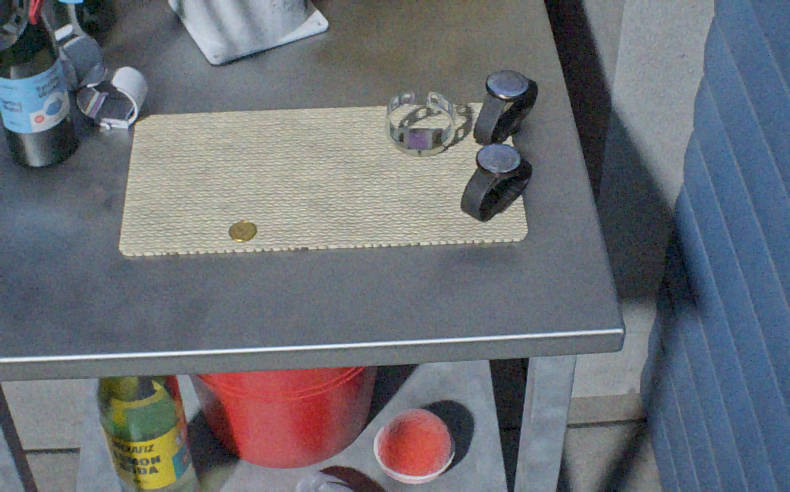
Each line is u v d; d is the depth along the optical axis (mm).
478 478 1598
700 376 1602
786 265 1271
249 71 1311
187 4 1336
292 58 1325
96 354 1053
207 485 1589
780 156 1279
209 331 1070
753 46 1343
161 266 1122
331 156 1216
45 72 1144
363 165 1208
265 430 1532
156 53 1332
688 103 1578
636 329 1860
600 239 1146
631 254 1753
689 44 1516
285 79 1301
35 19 966
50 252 1133
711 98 1519
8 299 1094
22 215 1165
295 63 1319
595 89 1661
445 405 1678
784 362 1286
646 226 1718
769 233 1324
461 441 1638
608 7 1556
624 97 1565
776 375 1323
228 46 1328
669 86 1557
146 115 1263
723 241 1492
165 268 1120
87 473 1599
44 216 1165
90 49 1269
